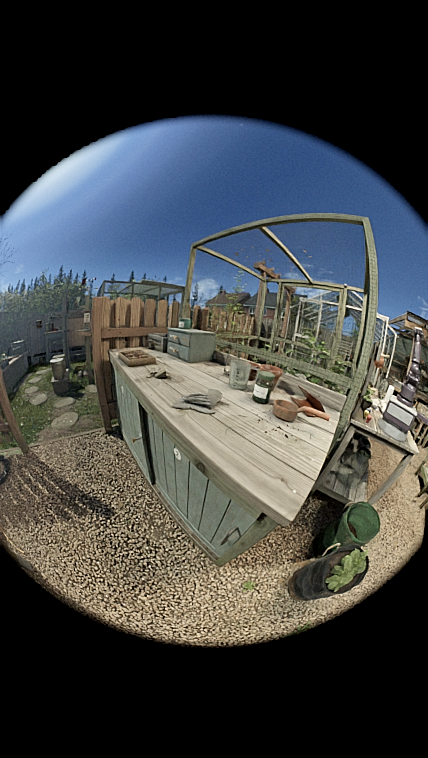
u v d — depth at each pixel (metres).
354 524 0.506
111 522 0.657
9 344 2.211
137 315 1.349
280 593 0.281
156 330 1.498
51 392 1.884
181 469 0.578
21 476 0.552
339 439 1.277
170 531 0.709
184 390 0.639
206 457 0.336
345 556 0.249
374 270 0.390
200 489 0.500
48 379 2.273
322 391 0.642
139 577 0.359
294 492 0.247
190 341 0.972
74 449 1.109
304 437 0.419
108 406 1.396
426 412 1.090
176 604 0.232
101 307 1.051
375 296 0.437
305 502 0.928
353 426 0.659
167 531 0.703
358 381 0.593
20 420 1.072
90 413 1.688
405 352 2.407
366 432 0.606
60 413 1.504
